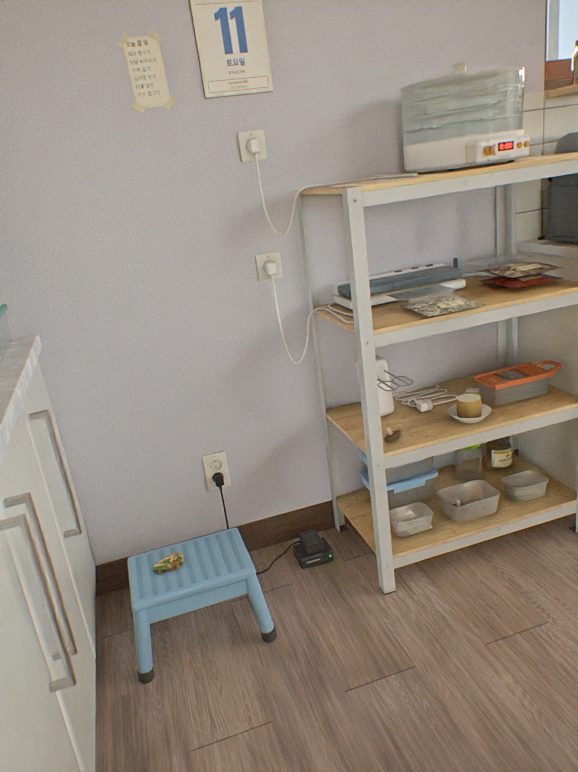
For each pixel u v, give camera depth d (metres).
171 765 1.335
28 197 1.561
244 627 1.707
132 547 1.920
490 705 1.374
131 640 1.717
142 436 1.828
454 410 1.799
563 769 1.218
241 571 1.585
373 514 1.699
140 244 1.672
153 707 1.488
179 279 1.729
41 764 0.851
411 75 1.760
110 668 1.627
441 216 1.912
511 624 1.593
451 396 1.935
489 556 1.863
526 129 1.911
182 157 1.641
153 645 1.687
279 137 1.700
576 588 1.688
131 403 1.789
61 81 1.511
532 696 1.382
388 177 1.613
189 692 1.516
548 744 1.271
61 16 1.474
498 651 1.514
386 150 1.801
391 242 1.887
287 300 1.841
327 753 1.313
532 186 1.974
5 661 0.789
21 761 0.769
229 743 1.366
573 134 1.758
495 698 1.389
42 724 0.899
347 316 1.682
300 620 1.704
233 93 1.627
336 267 1.857
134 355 1.752
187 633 1.714
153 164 1.625
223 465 1.922
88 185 1.593
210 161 1.665
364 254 1.446
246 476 1.968
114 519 1.876
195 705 1.477
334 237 1.829
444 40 1.760
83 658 1.332
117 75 1.543
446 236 1.936
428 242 1.924
